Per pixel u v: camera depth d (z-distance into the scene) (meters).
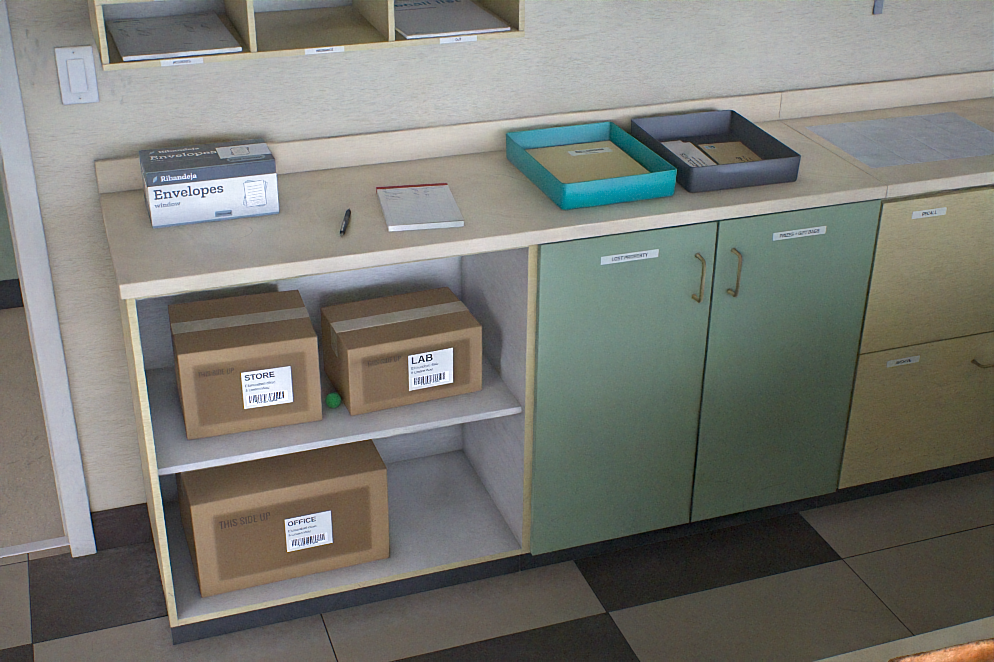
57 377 2.865
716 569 3.071
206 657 2.782
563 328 2.705
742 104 3.141
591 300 2.697
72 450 2.955
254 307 2.767
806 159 2.950
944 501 3.329
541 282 2.637
